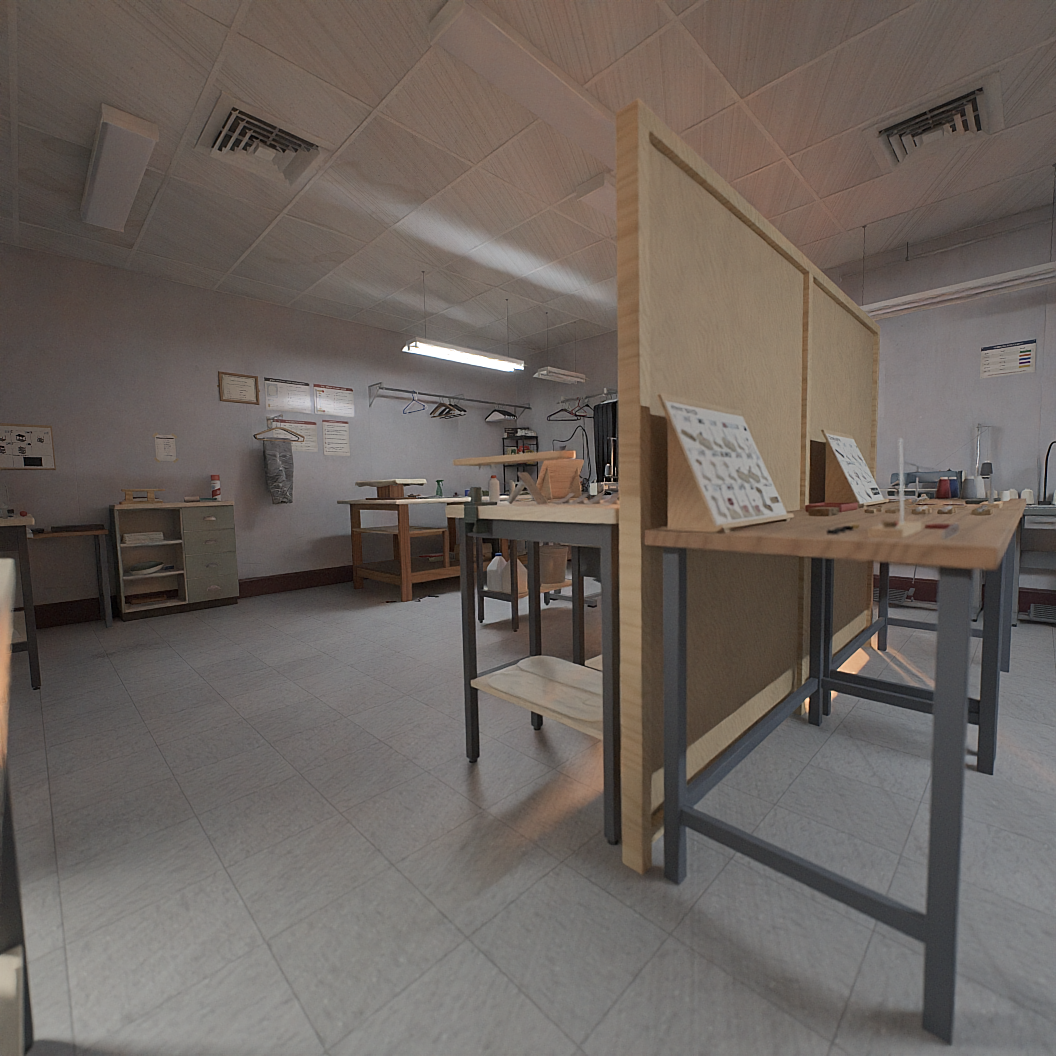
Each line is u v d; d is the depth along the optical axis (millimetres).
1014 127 2616
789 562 1969
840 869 1249
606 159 2682
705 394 1429
